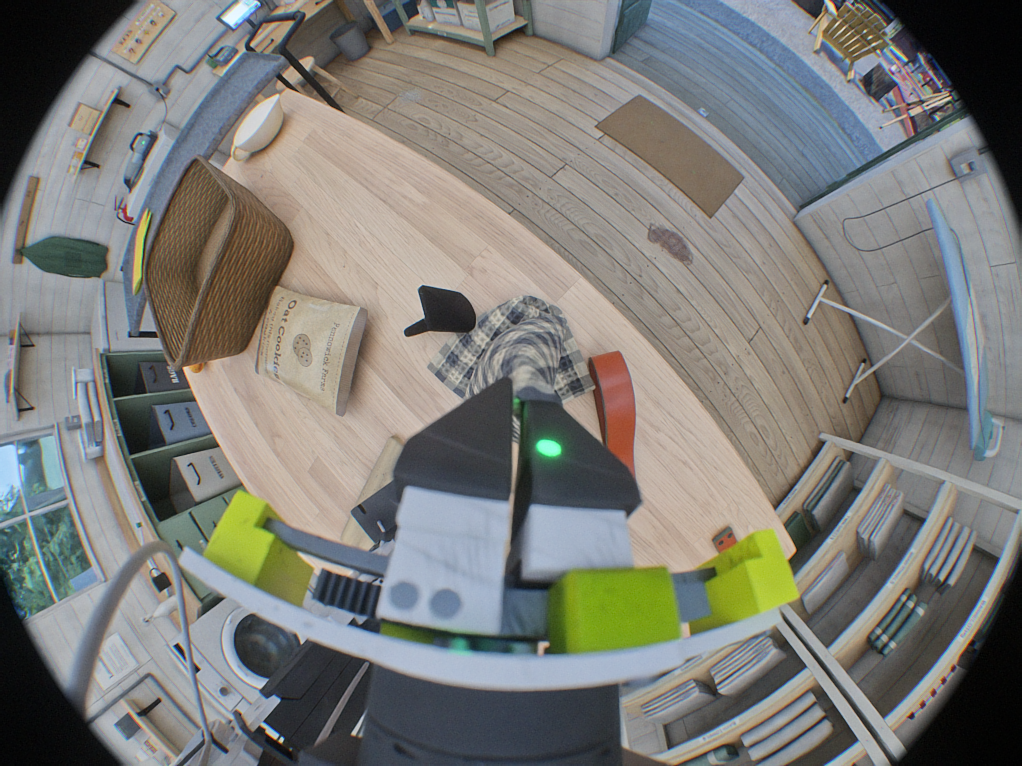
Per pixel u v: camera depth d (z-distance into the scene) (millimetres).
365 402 344
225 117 307
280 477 380
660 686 781
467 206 305
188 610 593
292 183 329
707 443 300
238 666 507
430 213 311
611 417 265
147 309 1112
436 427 72
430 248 315
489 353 193
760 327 1062
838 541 616
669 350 1134
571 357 306
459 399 329
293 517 386
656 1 768
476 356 310
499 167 1132
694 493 307
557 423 85
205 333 257
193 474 999
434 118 1130
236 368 374
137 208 587
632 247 1107
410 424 339
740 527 302
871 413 963
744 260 1036
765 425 1099
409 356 331
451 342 319
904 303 528
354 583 61
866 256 637
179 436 1035
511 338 174
